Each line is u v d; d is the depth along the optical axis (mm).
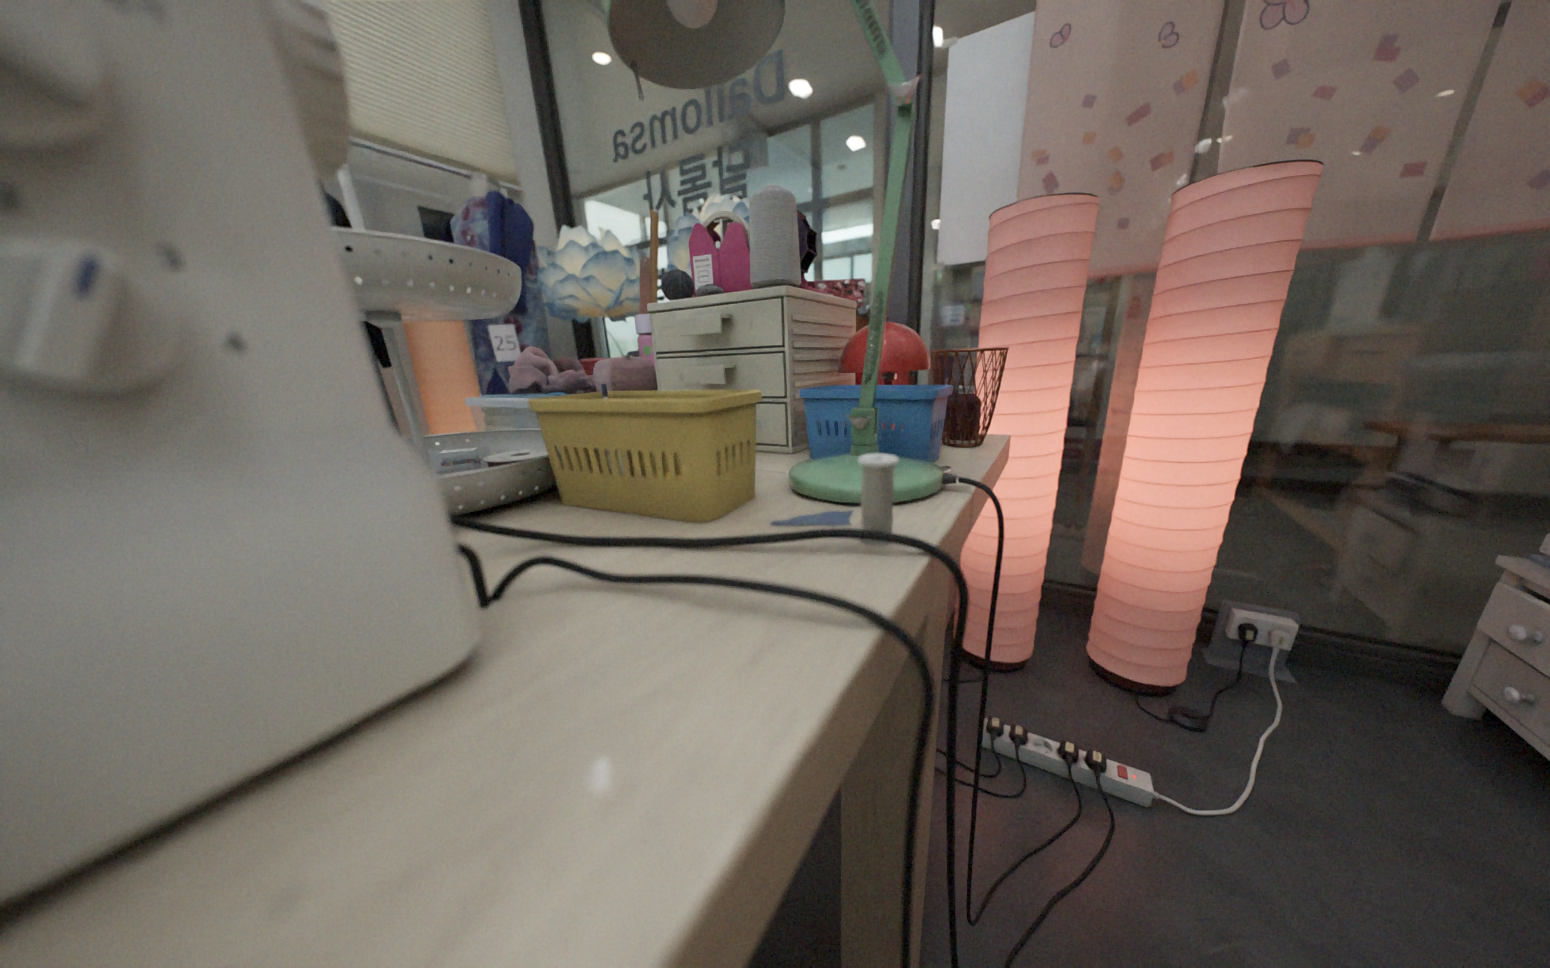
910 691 388
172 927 103
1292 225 834
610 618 223
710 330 577
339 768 143
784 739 148
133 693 112
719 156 1778
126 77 118
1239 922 700
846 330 697
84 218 115
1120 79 1113
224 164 132
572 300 1797
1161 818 859
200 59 127
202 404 133
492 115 1959
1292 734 1032
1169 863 784
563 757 144
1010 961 661
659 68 438
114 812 112
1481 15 835
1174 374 965
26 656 100
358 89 1596
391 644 157
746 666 184
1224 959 659
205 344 133
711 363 622
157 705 116
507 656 196
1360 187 943
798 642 198
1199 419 952
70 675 105
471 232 1834
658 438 338
